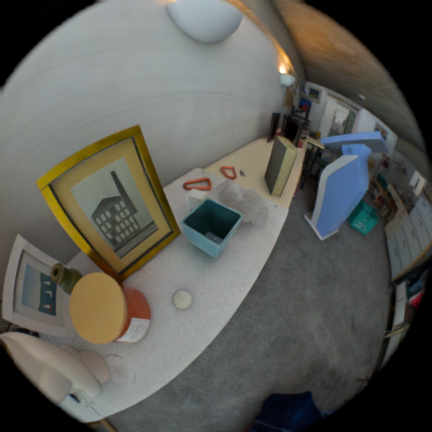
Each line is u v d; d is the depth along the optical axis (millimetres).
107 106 208
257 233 336
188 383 468
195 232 234
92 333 107
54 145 158
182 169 528
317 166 2348
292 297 831
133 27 87
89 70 117
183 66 265
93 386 53
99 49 91
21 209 132
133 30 95
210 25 137
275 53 497
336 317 610
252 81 536
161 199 268
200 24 132
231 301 233
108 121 233
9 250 106
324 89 1629
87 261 279
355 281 760
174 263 289
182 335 192
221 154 695
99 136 236
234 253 302
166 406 306
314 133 1649
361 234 1123
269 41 370
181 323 207
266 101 794
